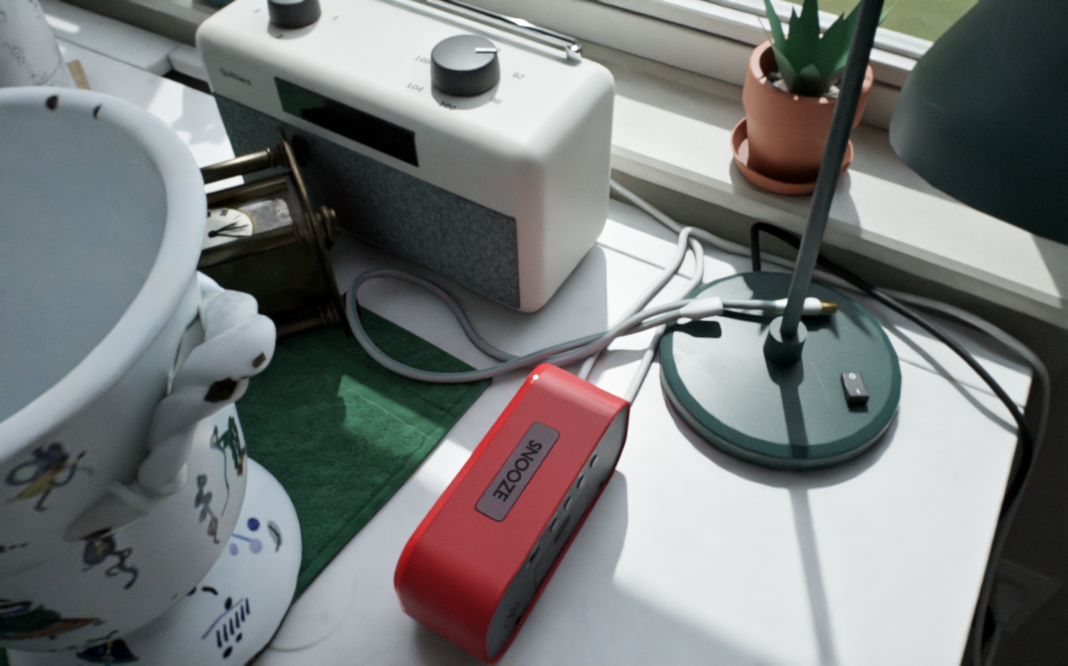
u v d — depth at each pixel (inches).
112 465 11.20
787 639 17.41
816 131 21.75
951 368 21.79
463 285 23.07
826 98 21.25
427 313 23.15
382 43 21.28
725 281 22.84
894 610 17.76
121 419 10.87
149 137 12.54
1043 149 6.61
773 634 17.48
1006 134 6.84
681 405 20.51
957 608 17.75
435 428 20.55
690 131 25.47
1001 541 24.74
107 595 12.91
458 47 19.93
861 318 21.96
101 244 14.87
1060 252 22.11
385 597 18.06
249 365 11.51
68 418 9.49
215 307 11.89
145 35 32.28
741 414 20.08
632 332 21.98
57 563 11.67
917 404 21.09
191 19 30.92
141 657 16.19
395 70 20.53
